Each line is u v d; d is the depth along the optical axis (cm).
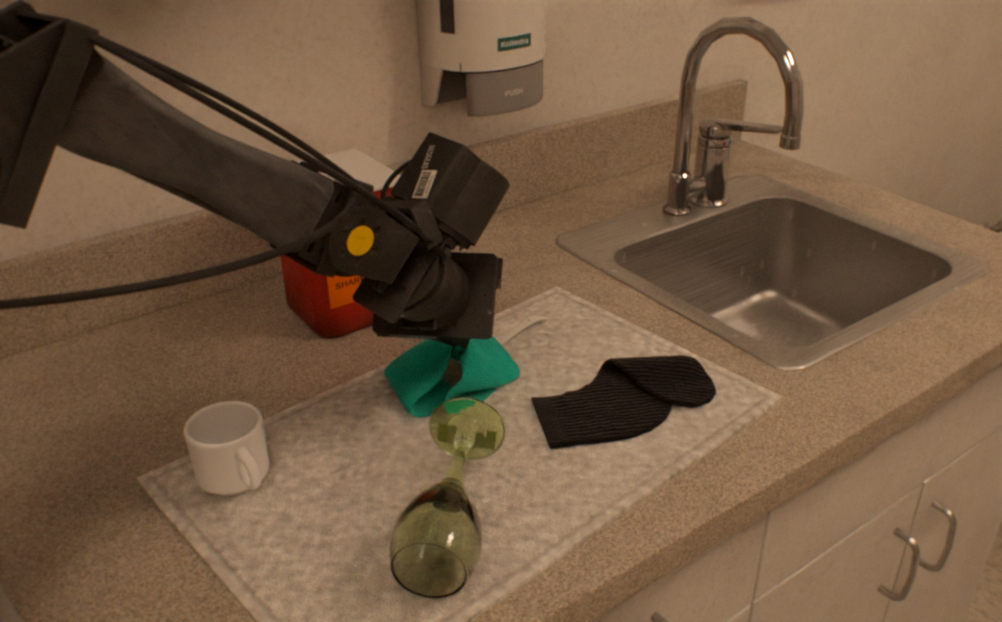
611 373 91.2
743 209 131.1
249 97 104.2
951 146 207.2
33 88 43.2
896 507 105.3
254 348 96.9
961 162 213.2
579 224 124.5
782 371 93.3
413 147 120.2
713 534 75.8
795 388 90.7
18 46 42.1
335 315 97.0
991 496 126.4
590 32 130.5
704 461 80.9
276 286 108.8
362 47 110.2
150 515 74.6
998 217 237.8
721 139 124.6
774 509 86.4
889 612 119.3
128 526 73.5
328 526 73.1
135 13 93.2
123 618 65.1
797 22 157.1
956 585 133.7
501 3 107.8
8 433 83.8
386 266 63.3
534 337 98.1
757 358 95.4
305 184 57.0
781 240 135.5
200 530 72.6
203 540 71.7
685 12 140.2
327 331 97.8
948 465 110.6
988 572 189.2
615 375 90.9
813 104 169.1
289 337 98.8
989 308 104.7
